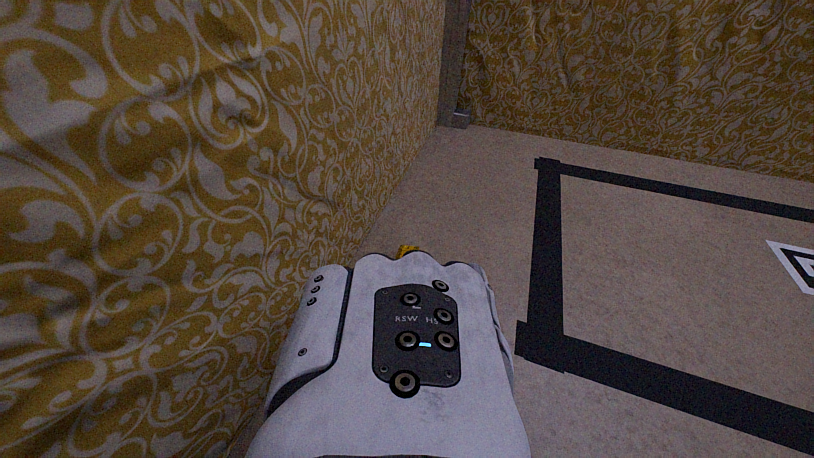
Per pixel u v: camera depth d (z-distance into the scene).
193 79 0.097
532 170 0.391
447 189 0.360
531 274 0.269
